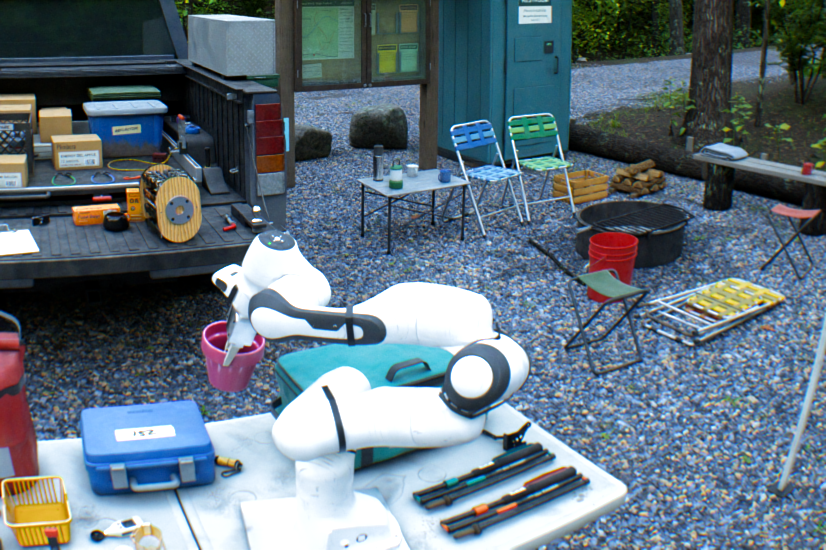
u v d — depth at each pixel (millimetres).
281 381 1598
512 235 5325
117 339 3552
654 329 3449
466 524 1221
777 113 8598
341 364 1626
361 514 1171
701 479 2101
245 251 2905
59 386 2983
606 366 3151
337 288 4399
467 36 7579
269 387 3147
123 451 1333
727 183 5412
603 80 14318
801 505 1774
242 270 1331
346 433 1094
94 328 3666
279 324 1189
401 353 1664
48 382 3018
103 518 1230
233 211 3274
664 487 2100
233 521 1266
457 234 5406
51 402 2829
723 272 4129
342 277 4575
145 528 1108
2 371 1291
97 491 1303
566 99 7632
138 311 3953
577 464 1418
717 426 2444
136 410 1511
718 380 2812
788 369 2764
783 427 2304
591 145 7779
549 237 5193
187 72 4654
